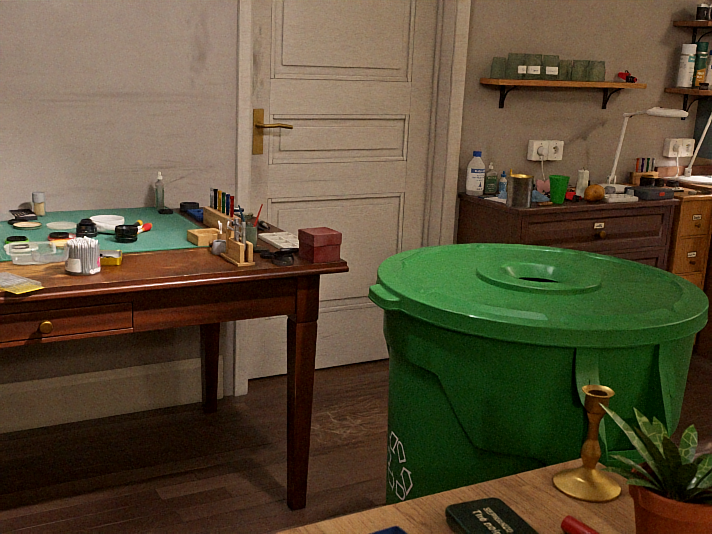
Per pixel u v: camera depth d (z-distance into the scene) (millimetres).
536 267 1960
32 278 2096
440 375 1690
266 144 3316
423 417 1767
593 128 3947
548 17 3680
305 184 3436
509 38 3609
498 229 3465
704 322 1725
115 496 2596
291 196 3419
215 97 3065
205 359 3137
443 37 3534
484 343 1618
